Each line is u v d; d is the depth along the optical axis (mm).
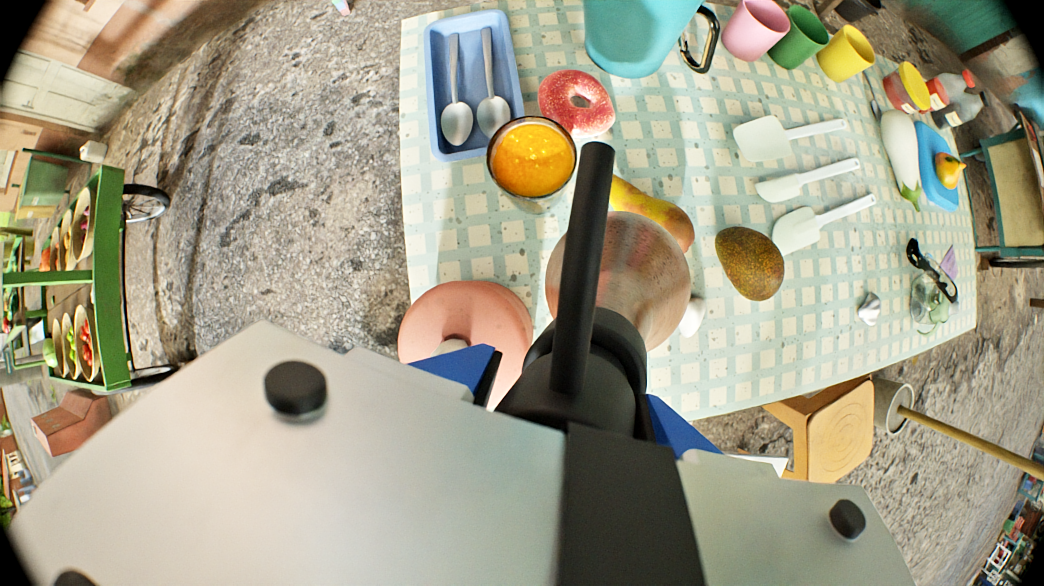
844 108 384
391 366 53
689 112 406
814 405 733
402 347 326
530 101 416
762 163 404
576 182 59
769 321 416
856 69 319
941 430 634
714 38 314
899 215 388
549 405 57
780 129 381
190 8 824
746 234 362
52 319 665
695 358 425
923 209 381
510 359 320
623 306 119
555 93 387
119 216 653
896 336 402
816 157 396
